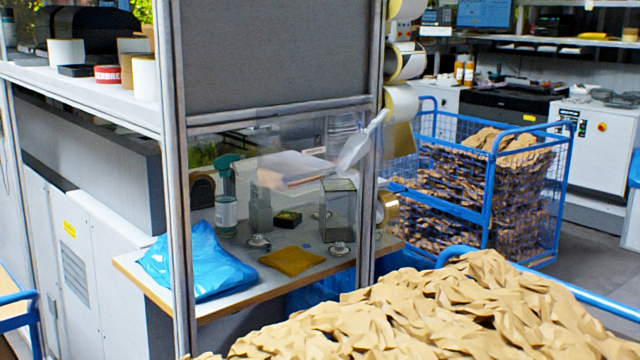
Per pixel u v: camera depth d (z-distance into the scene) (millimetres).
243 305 1446
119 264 1628
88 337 2338
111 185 1979
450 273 1230
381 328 1041
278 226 1919
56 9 2460
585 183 4430
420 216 3695
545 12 6758
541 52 5847
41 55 2353
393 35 5508
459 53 6354
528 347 1069
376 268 2384
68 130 2226
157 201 1772
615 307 1211
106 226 1922
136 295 1827
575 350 1055
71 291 2406
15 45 3030
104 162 1989
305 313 1174
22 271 3080
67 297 2473
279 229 1900
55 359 2863
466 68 5241
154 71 1449
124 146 1836
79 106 1534
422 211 3608
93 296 2182
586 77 5196
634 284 3748
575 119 4396
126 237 1797
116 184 1941
